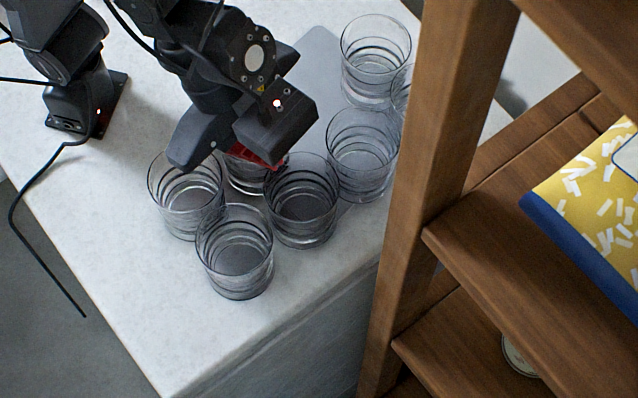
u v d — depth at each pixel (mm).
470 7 466
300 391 1458
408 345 1043
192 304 1069
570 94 807
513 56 1193
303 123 868
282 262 1089
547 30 423
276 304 1070
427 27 518
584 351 694
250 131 856
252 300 1072
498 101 1301
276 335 1091
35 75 1183
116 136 1150
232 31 794
